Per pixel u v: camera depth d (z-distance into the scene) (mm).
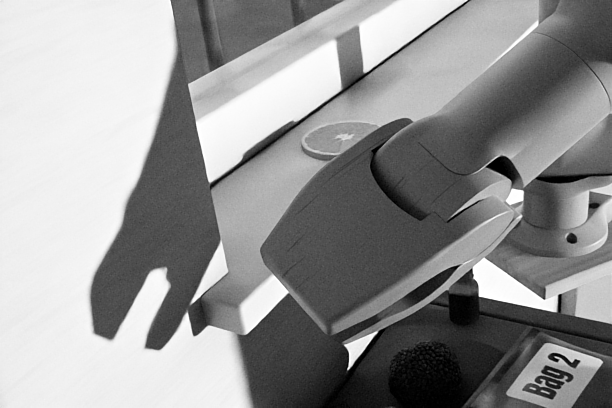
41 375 369
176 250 443
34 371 365
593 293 1406
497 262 787
